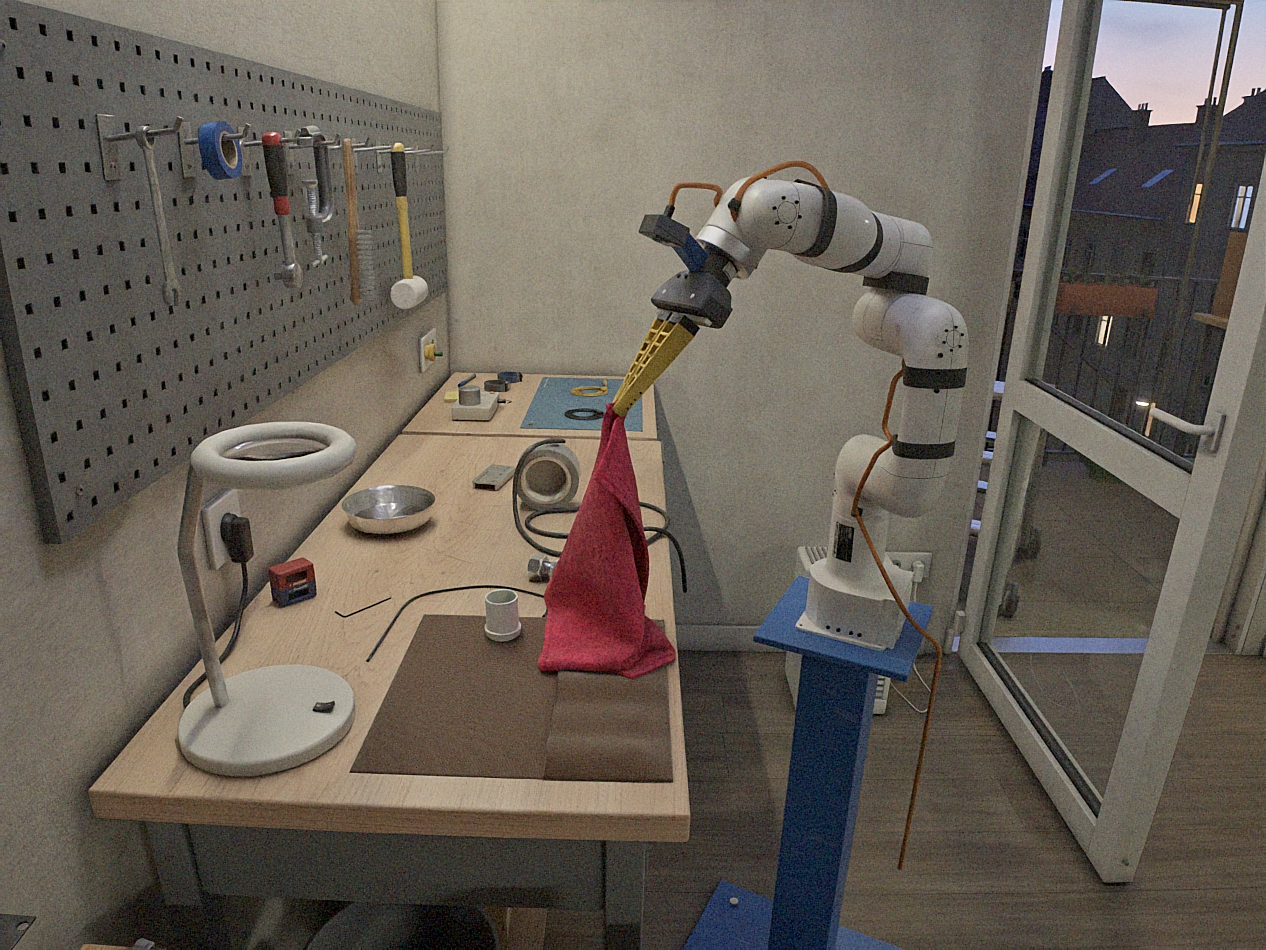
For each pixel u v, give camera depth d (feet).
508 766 2.776
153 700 3.054
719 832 6.534
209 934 2.922
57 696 2.508
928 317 3.248
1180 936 5.600
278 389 3.997
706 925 5.648
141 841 2.968
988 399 8.165
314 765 2.746
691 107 7.284
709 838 6.472
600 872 2.828
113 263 2.657
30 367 2.287
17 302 2.224
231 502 3.585
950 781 7.139
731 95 7.250
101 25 2.517
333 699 2.985
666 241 3.101
